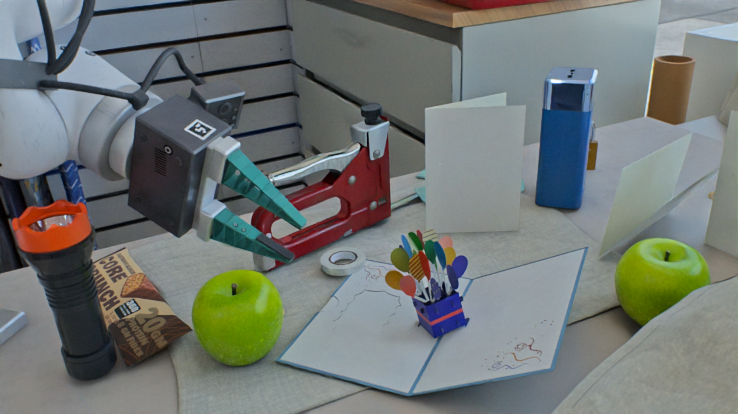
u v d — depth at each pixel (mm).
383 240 742
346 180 717
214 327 519
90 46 1717
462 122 693
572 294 523
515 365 470
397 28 1267
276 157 2076
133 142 484
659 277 537
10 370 566
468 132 697
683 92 1168
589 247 705
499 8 1112
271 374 543
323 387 525
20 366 571
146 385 540
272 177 649
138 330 585
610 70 1286
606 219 764
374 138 719
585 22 1212
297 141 2087
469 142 702
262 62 1939
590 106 735
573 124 744
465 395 512
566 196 779
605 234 666
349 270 667
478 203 734
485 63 1147
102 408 518
